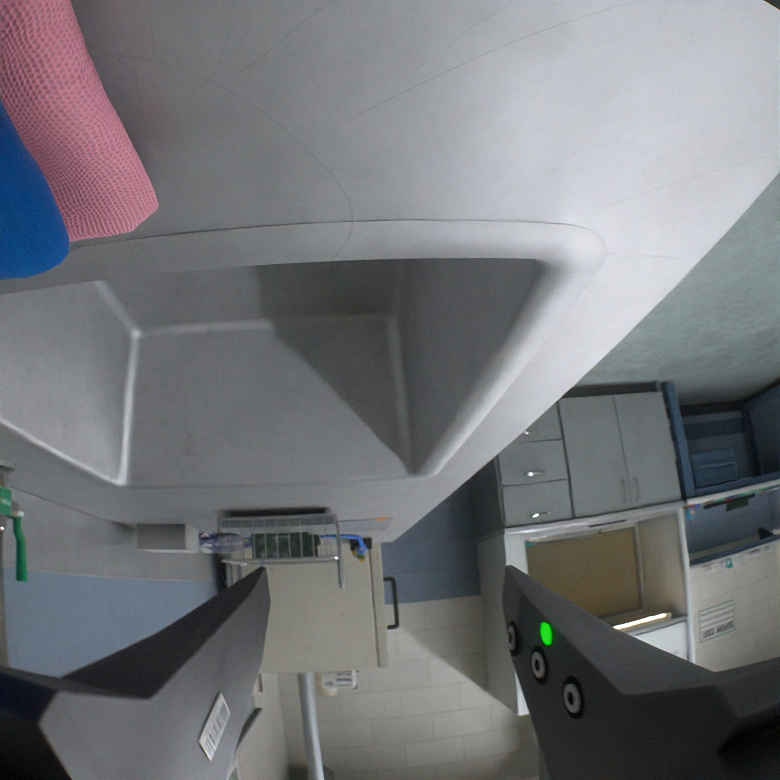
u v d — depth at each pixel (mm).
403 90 136
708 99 132
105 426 607
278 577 1914
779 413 3744
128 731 55
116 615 989
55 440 472
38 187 115
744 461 3961
